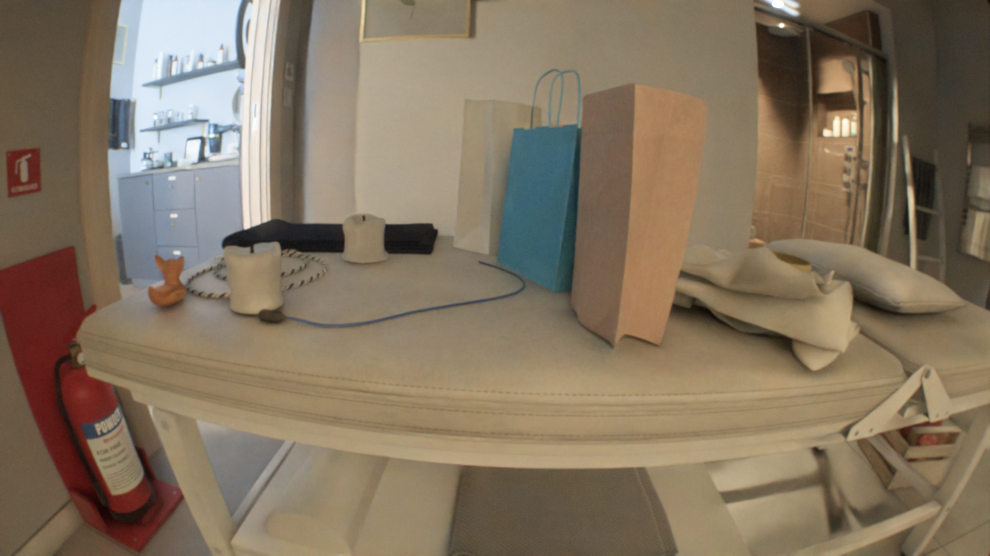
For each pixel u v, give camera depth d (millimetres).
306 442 466
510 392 374
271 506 665
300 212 2003
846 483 884
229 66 2258
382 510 702
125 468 686
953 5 1144
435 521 686
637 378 379
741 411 363
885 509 727
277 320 446
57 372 567
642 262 415
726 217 1881
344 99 1849
